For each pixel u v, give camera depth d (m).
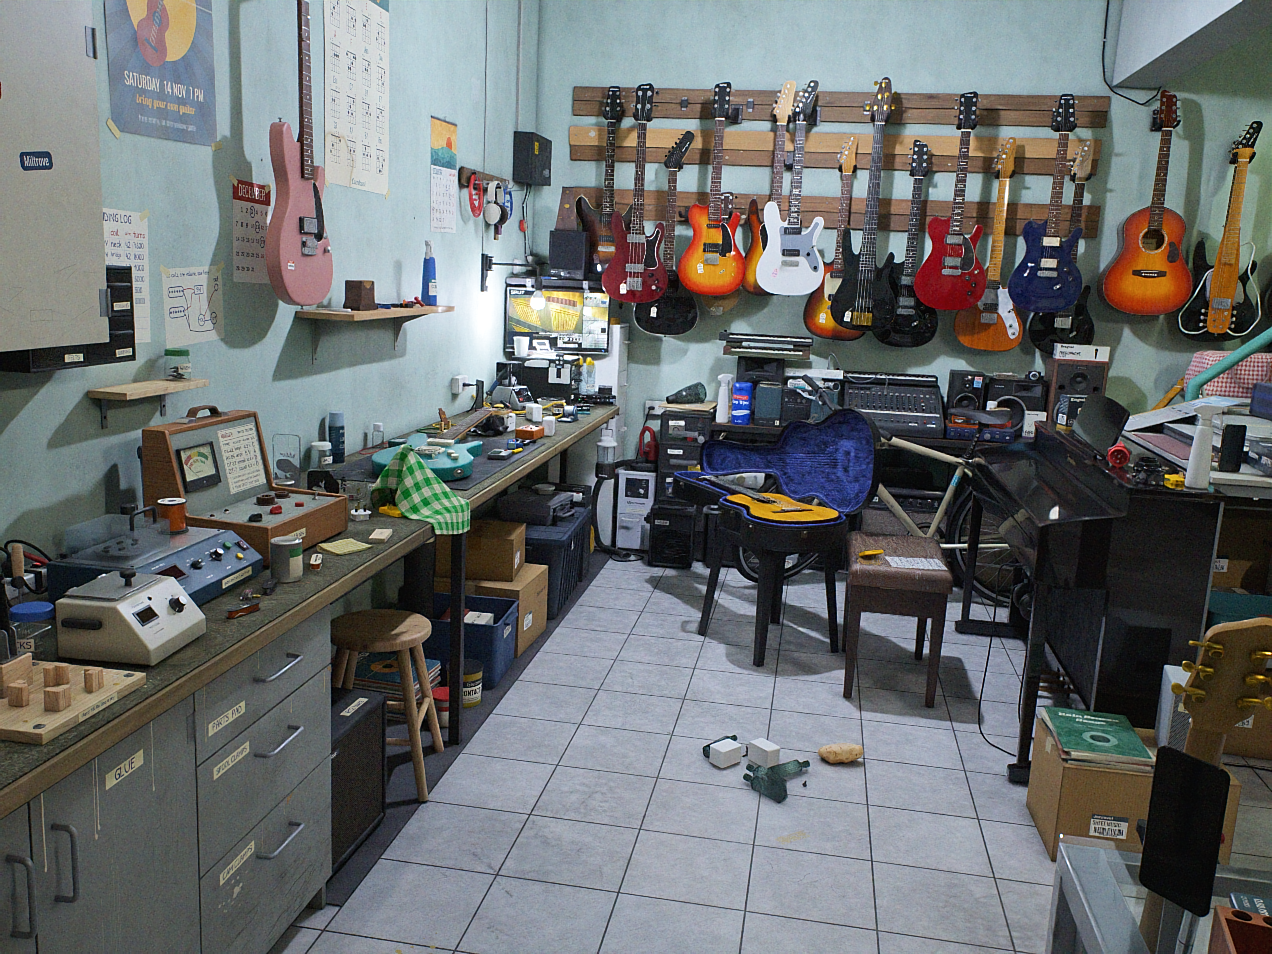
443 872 2.651
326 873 2.435
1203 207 5.201
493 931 2.429
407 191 4.041
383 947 2.356
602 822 2.922
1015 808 3.115
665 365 5.794
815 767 3.308
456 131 4.504
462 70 4.521
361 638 2.932
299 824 2.224
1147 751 2.818
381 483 2.897
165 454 2.339
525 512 4.625
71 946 1.578
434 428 4.327
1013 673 4.189
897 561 3.824
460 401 4.827
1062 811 2.808
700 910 2.545
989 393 5.317
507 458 3.754
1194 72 5.104
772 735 3.521
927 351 5.544
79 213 1.844
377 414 3.928
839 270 5.425
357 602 3.887
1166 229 5.060
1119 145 5.215
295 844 2.268
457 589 3.237
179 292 2.671
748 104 5.445
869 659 4.267
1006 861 2.828
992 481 4.016
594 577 5.186
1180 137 5.163
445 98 4.353
